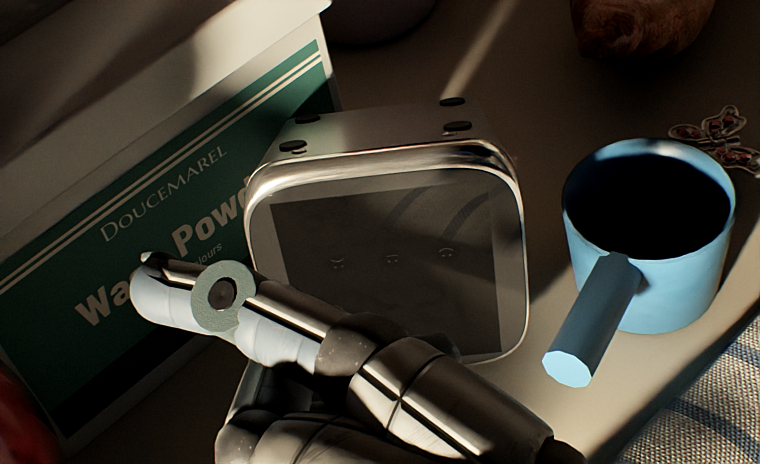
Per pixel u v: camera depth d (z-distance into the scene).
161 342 0.392
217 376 0.402
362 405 0.202
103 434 0.393
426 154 0.321
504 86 0.487
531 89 0.483
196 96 0.343
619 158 0.388
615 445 0.352
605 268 0.345
